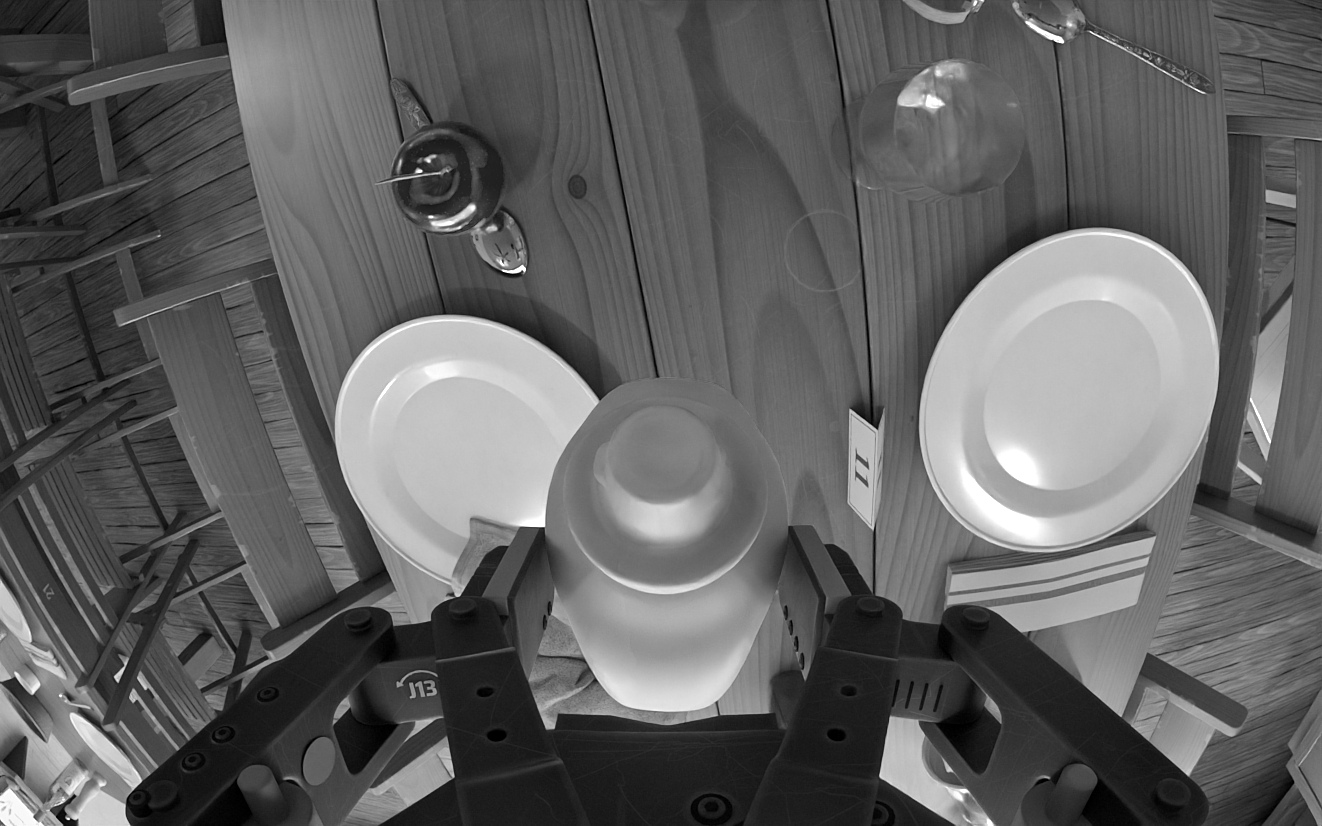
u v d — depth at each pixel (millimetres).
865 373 439
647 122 391
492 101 397
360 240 453
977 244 388
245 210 1253
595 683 556
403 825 57
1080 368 398
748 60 365
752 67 366
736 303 433
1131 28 303
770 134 383
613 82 383
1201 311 354
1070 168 355
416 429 502
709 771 68
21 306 1509
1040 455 430
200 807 52
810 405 455
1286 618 1273
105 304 1432
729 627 129
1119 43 308
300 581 658
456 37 381
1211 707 510
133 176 1253
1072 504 436
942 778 558
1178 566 1265
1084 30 310
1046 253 363
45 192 1311
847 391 446
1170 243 358
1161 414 397
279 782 66
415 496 532
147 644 1196
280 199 448
